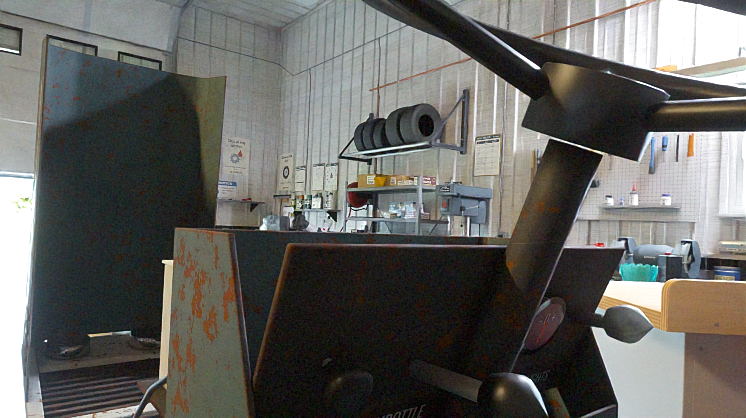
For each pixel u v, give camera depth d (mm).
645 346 1326
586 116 249
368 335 270
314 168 6741
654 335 1288
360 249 239
